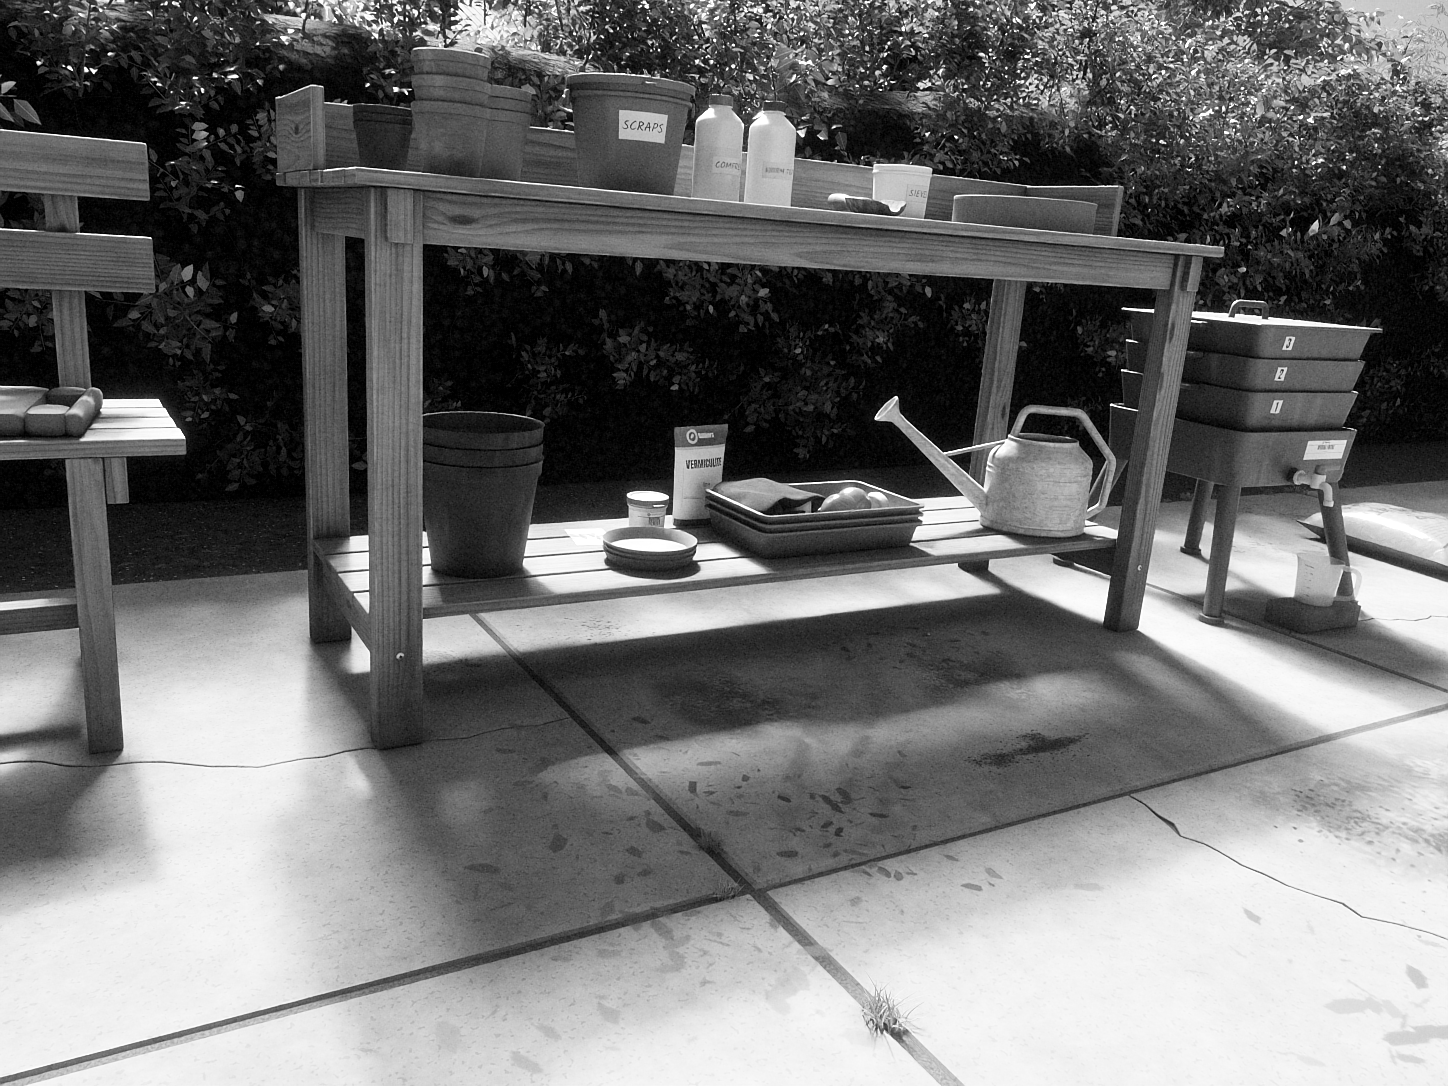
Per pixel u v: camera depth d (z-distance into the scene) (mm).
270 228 2863
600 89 1875
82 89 2630
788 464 3934
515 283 3203
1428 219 5157
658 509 2163
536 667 2037
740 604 2473
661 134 1912
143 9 2873
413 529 1612
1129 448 2828
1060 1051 1140
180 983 1147
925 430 4204
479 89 1584
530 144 2084
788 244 1812
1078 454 2396
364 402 3121
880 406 4050
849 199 2063
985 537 2375
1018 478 2386
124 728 1687
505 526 1838
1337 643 2502
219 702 1798
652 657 2125
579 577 1901
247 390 2962
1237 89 4566
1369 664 2392
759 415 3599
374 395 1537
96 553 1535
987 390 2753
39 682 1824
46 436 1494
